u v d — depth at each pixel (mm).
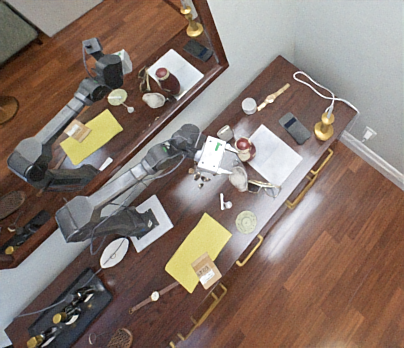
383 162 1947
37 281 1076
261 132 1320
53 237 990
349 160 2129
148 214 1159
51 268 1096
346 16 1166
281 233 1951
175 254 1135
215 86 1220
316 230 1953
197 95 1098
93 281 1103
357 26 1165
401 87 1255
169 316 1059
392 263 1870
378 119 1592
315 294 1814
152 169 817
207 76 1098
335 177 2085
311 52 1560
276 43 1428
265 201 1205
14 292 1008
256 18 1145
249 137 1312
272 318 1770
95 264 1128
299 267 1872
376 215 1982
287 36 1479
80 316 1061
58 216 777
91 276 1110
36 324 1054
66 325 1052
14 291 1005
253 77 1461
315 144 1294
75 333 1042
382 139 1732
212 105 1302
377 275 1846
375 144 1849
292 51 1659
